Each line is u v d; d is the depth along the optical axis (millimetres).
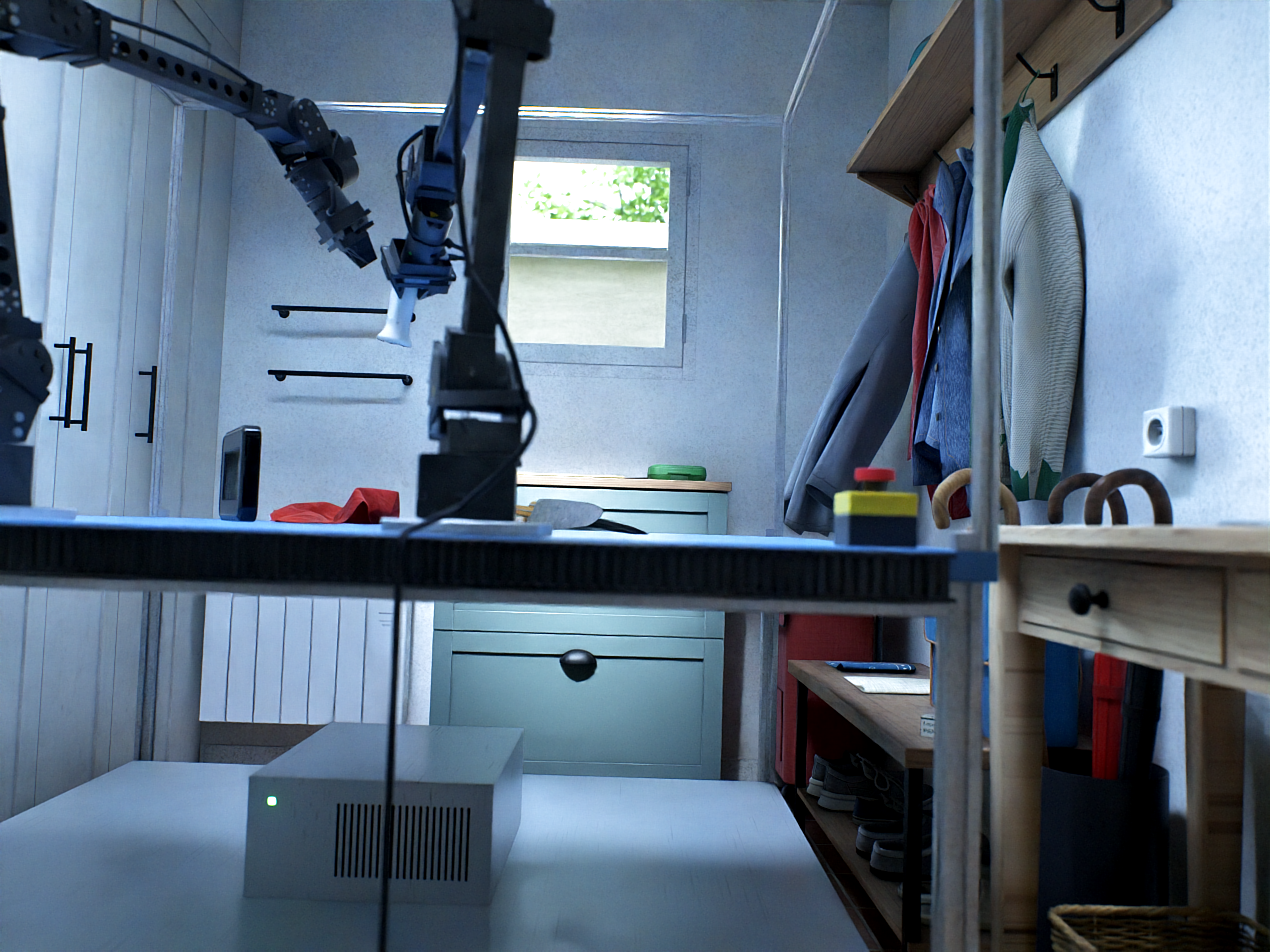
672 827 1761
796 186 3037
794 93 2069
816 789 2321
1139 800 1290
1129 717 1302
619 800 1925
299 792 1380
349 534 893
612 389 2986
